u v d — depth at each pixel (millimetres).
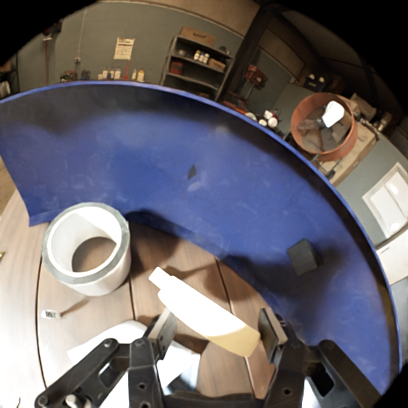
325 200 126
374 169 934
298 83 1705
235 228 245
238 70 1500
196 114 125
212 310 80
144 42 1014
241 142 140
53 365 94
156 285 203
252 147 140
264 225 213
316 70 1284
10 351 70
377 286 88
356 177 1265
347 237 123
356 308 120
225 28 856
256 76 1364
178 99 108
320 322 179
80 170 182
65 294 151
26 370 69
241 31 905
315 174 112
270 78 1754
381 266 72
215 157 171
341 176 904
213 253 259
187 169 196
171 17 644
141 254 221
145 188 230
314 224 157
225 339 72
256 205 200
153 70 1541
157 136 158
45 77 836
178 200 242
